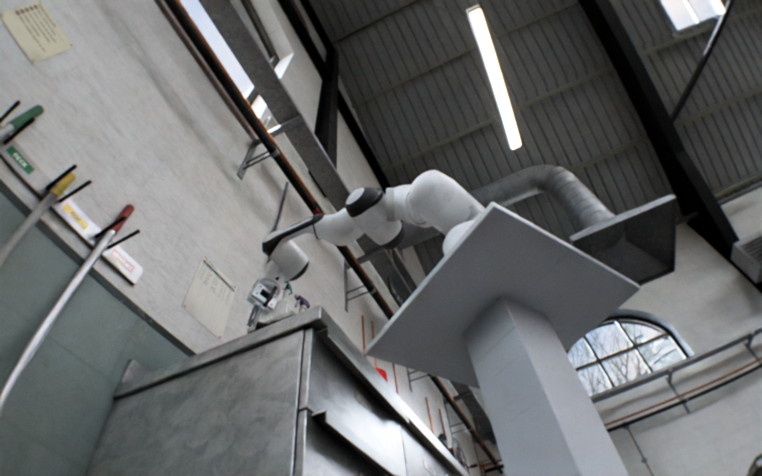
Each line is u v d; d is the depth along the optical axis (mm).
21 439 676
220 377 819
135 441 783
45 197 904
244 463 631
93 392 888
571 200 4712
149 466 712
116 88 1404
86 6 1374
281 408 687
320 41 7314
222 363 851
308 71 5040
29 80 1020
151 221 1334
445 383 4828
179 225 1472
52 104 1084
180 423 767
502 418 507
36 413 734
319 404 711
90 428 839
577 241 4015
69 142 1106
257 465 618
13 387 657
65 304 859
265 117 2843
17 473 630
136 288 1157
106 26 1463
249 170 2241
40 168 977
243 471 620
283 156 2215
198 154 1796
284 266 1353
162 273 1288
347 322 2707
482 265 563
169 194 1486
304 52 5324
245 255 1833
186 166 1667
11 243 714
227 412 735
